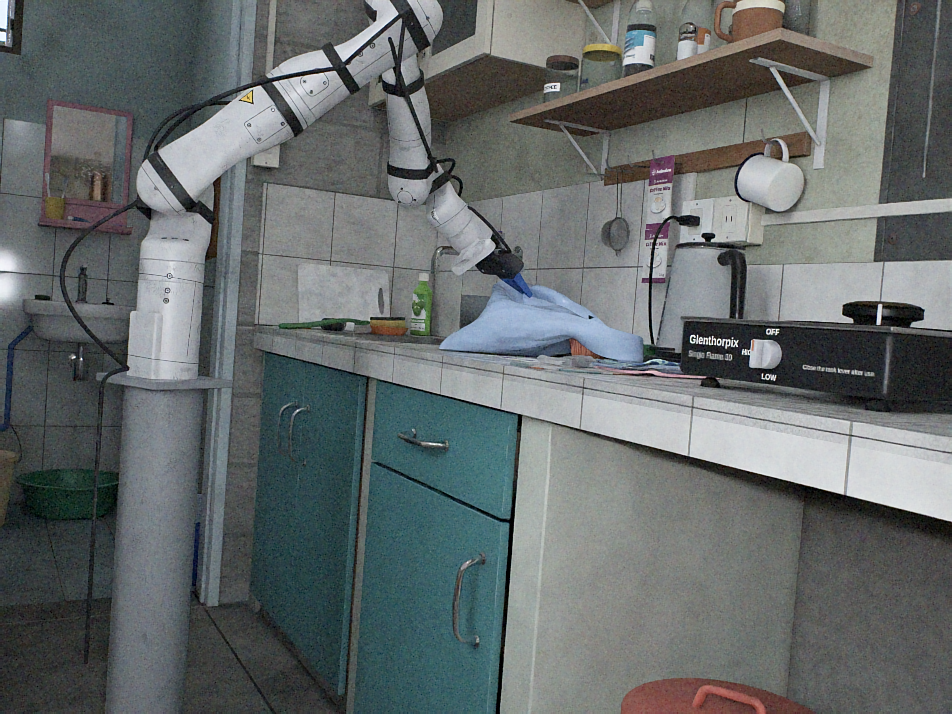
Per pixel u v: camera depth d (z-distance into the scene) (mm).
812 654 1472
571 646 1289
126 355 3741
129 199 3705
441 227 1588
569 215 2149
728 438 909
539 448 1269
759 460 872
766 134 1627
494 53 2029
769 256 1607
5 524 3226
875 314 1086
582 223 2100
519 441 1350
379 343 1808
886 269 1384
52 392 3616
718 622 1425
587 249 2078
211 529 2522
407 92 1298
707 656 1418
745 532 1439
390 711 1627
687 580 1387
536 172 2309
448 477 1470
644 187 1907
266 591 2344
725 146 1694
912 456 729
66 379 3638
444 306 2711
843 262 1455
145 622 1301
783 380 1011
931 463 714
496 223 2457
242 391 2531
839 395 1172
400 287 2729
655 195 1790
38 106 3522
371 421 1817
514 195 2379
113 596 1321
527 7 2061
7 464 3102
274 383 2368
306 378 2137
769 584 1474
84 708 1857
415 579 1561
